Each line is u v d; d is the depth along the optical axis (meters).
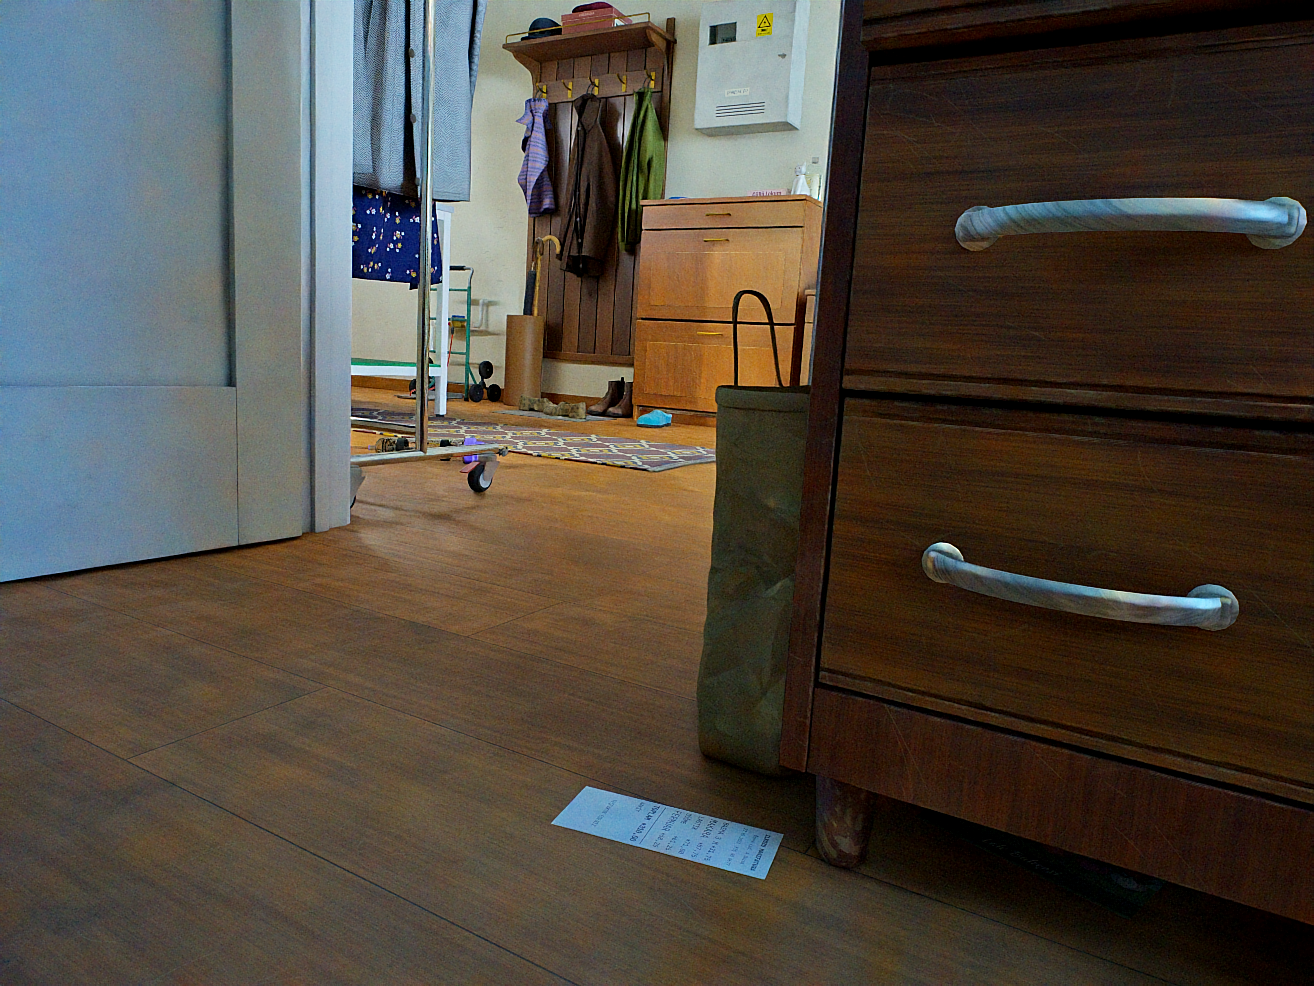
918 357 0.489
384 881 0.538
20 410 1.057
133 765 0.661
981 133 0.461
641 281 4.202
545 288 4.849
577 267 4.636
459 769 0.685
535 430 3.398
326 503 1.476
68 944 0.468
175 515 1.229
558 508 1.821
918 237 0.483
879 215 0.492
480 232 5.055
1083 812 0.479
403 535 1.485
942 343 0.482
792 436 0.655
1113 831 0.472
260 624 0.993
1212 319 0.418
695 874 0.565
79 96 1.075
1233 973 0.501
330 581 1.183
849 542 0.528
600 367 4.734
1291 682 0.423
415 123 1.799
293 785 0.646
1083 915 0.547
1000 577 0.455
